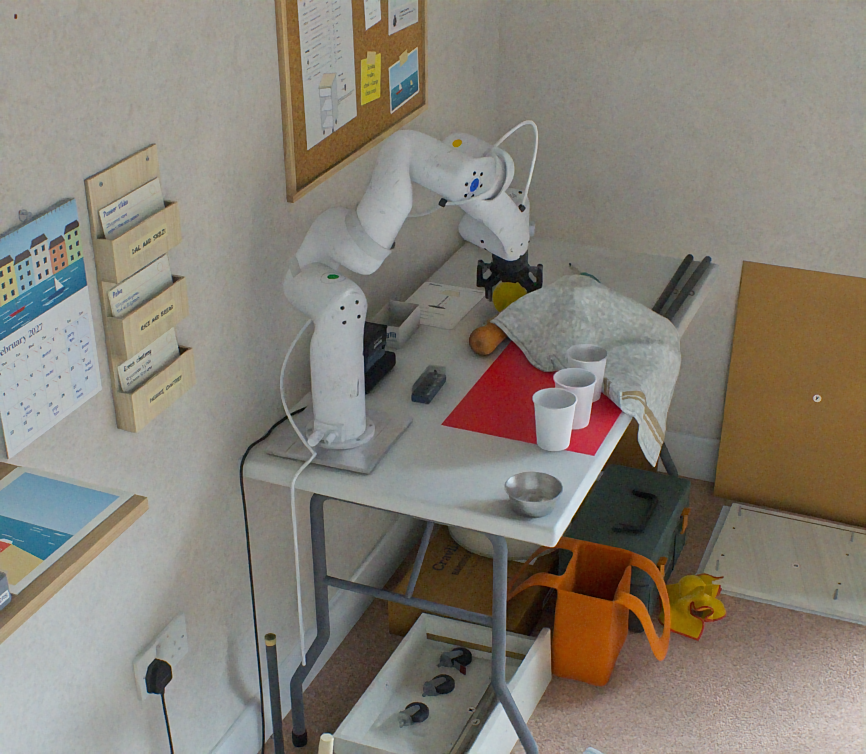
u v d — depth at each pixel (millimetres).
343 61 2638
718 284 3480
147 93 2077
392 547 3335
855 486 3499
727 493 3644
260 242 2484
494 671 2539
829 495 3534
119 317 2083
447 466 2450
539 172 3539
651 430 2785
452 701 2940
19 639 2027
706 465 3709
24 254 1867
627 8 3260
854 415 3440
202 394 2391
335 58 2605
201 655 2561
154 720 2442
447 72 3153
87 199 1982
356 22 2662
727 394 3553
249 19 2310
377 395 2685
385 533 3308
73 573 1697
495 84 3458
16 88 1802
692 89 3285
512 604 3100
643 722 2899
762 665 3056
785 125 3235
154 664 2370
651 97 3333
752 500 3622
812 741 2843
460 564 3237
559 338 2808
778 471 3567
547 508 2294
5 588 1610
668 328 2893
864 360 3385
